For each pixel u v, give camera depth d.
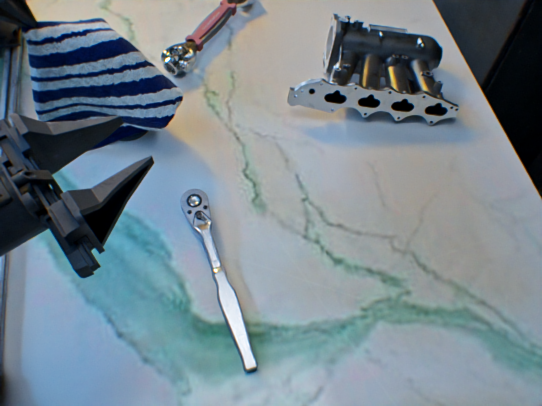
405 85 0.842
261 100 0.877
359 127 0.852
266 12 0.994
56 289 0.689
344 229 0.750
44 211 0.453
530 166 1.716
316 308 0.686
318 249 0.732
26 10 0.645
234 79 0.900
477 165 0.819
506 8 1.259
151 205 0.761
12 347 0.648
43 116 0.774
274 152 0.820
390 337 0.670
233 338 0.646
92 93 0.729
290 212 0.762
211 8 0.994
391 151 0.828
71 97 0.742
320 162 0.812
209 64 0.917
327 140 0.836
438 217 0.767
